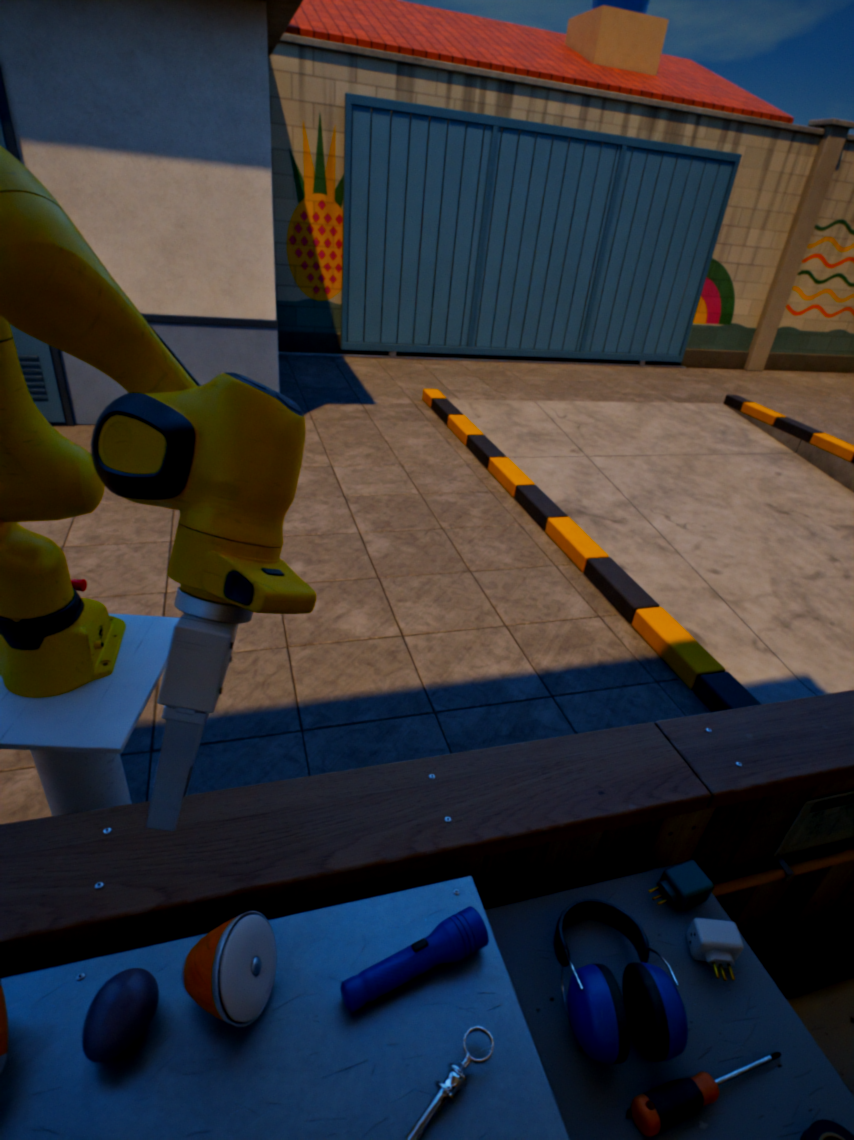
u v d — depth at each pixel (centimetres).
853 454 574.1
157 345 65.2
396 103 617.9
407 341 742.8
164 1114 57.4
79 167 392.5
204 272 440.7
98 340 62.9
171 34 372.8
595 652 291.7
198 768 213.7
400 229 678.6
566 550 368.3
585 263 753.9
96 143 388.9
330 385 625.4
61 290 58.2
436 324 741.9
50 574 94.3
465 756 95.0
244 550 52.3
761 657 375.9
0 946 67.2
